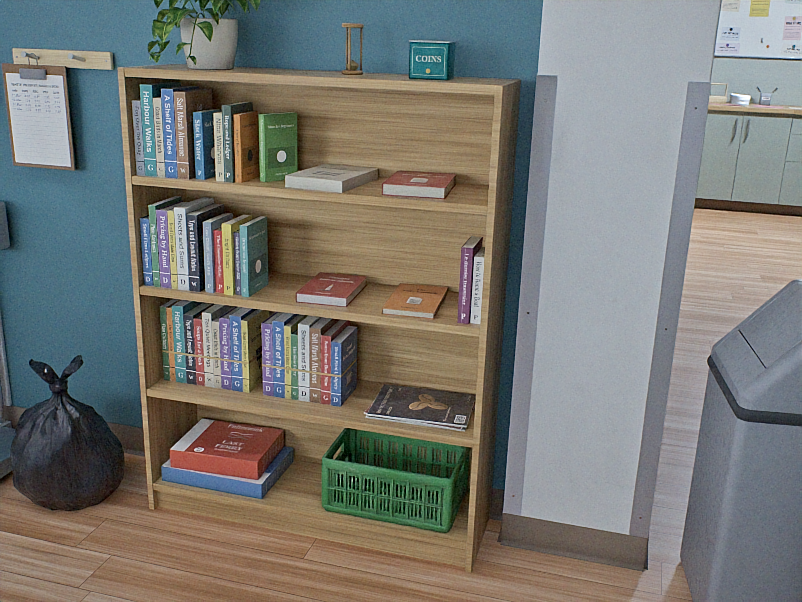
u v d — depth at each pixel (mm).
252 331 2408
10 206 2741
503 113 1962
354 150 2348
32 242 2758
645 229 2080
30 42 2546
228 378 2440
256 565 2314
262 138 2188
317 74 2121
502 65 2182
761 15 6999
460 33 2188
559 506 2366
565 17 1989
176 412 2626
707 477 2139
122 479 2619
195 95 2206
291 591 2213
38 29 2526
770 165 6938
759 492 1942
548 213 2135
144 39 2439
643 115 2004
